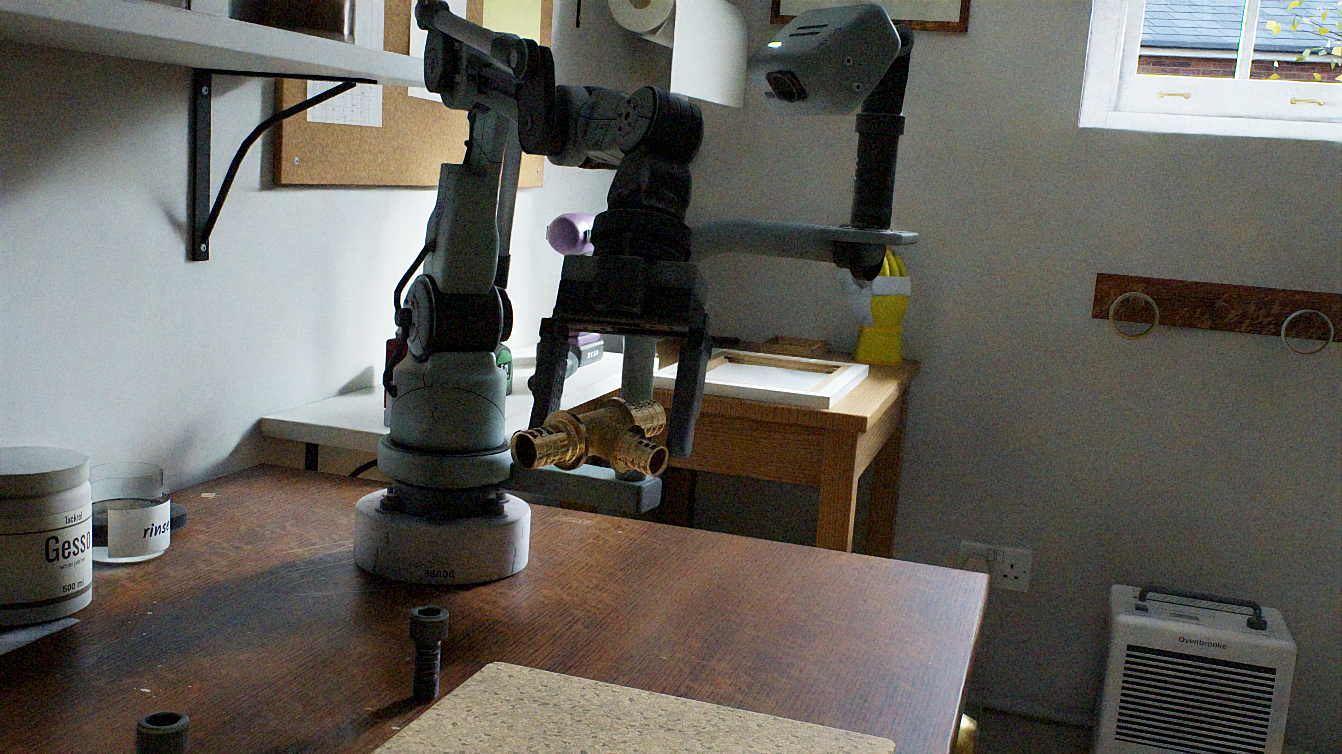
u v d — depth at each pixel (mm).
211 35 920
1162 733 2412
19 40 1025
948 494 2765
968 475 2747
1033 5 2589
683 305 714
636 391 1041
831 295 2781
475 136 1046
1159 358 2608
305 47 1030
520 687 849
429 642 814
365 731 777
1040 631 2747
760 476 2125
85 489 924
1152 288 2577
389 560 1044
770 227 964
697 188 2835
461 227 1027
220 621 935
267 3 1135
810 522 2860
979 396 2719
